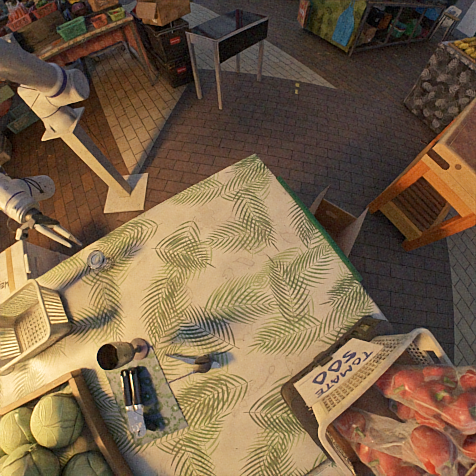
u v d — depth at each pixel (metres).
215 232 0.738
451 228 1.152
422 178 1.676
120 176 1.616
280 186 0.812
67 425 0.411
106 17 1.520
